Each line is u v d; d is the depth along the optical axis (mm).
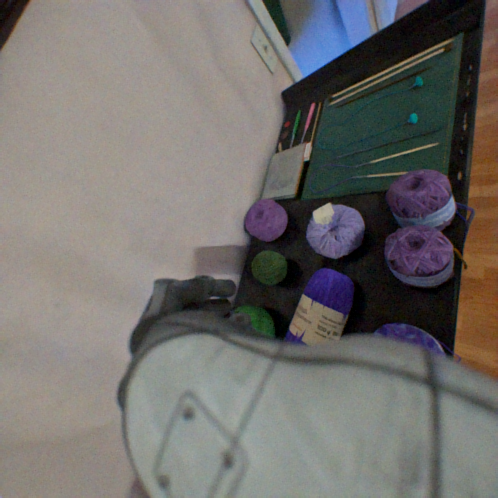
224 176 558
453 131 344
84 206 352
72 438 364
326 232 398
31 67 298
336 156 494
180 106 458
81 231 352
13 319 304
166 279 124
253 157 630
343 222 370
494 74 1143
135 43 388
